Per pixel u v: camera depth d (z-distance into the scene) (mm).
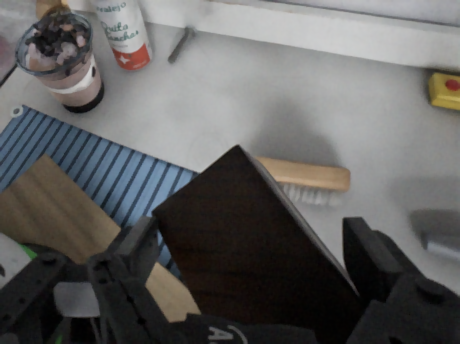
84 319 237
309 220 260
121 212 328
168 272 260
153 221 134
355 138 297
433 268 205
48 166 382
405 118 288
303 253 99
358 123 306
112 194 346
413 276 72
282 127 338
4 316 74
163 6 487
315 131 320
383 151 276
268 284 100
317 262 95
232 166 135
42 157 393
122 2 392
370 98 319
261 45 427
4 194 369
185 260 123
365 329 56
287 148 319
